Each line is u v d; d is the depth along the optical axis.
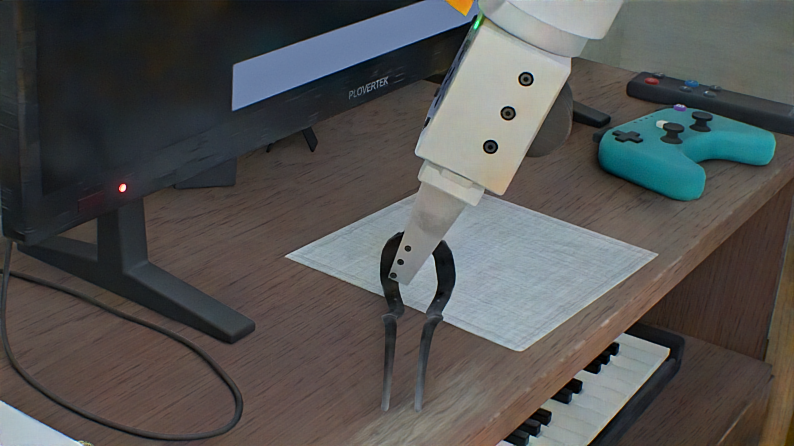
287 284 0.804
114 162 0.731
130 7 0.705
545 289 0.819
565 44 0.680
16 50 0.648
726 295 1.249
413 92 1.146
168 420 0.661
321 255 0.842
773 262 1.209
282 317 0.766
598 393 1.105
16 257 0.812
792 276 1.270
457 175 0.705
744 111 1.122
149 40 0.726
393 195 0.939
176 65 0.751
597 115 1.101
